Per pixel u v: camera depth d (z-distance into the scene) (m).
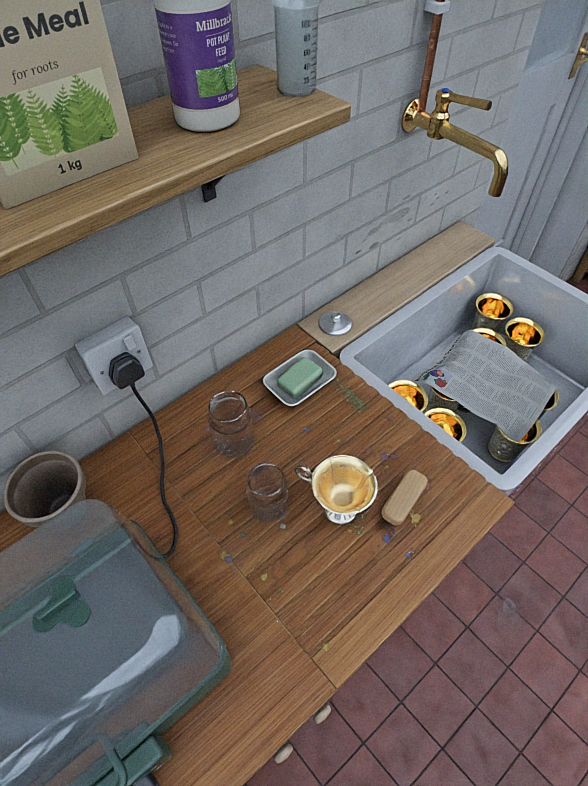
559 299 1.115
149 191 0.434
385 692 1.390
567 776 1.254
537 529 1.673
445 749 1.303
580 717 1.336
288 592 0.703
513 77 1.006
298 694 0.625
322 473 0.732
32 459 0.731
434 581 0.708
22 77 0.362
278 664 0.647
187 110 0.474
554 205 2.129
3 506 0.783
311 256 0.926
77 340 0.685
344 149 0.807
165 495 0.798
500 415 1.012
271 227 0.807
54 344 0.663
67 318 0.652
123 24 0.480
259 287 0.881
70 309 0.647
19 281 0.576
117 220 0.430
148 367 0.767
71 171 0.431
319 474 0.727
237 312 0.882
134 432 0.872
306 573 0.719
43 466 0.748
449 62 0.844
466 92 0.931
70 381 0.722
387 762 1.289
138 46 0.503
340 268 1.016
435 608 1.527
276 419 0.884
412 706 1.367
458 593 1.552
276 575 0.718
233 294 0.846
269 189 0.752
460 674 1.413
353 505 0.740
